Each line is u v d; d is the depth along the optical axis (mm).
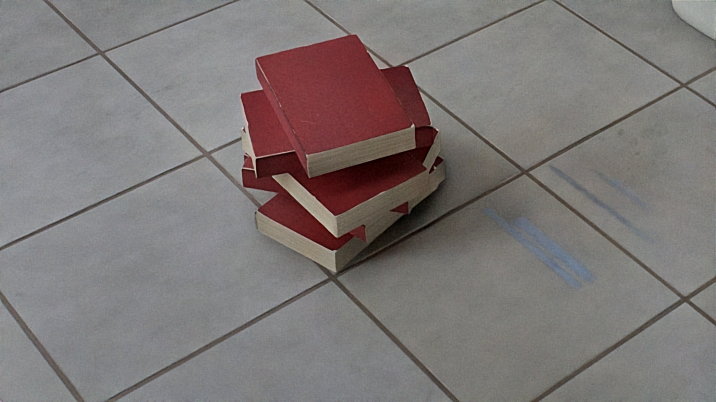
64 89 1690
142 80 1707
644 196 1552
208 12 1833
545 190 1559
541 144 1623
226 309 1402
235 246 1475
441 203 1535
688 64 1760
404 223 1508
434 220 1515
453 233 1497
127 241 1479
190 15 1824
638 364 1353
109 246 1472
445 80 1720
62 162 1580
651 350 1368
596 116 1668
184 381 1327
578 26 1824
